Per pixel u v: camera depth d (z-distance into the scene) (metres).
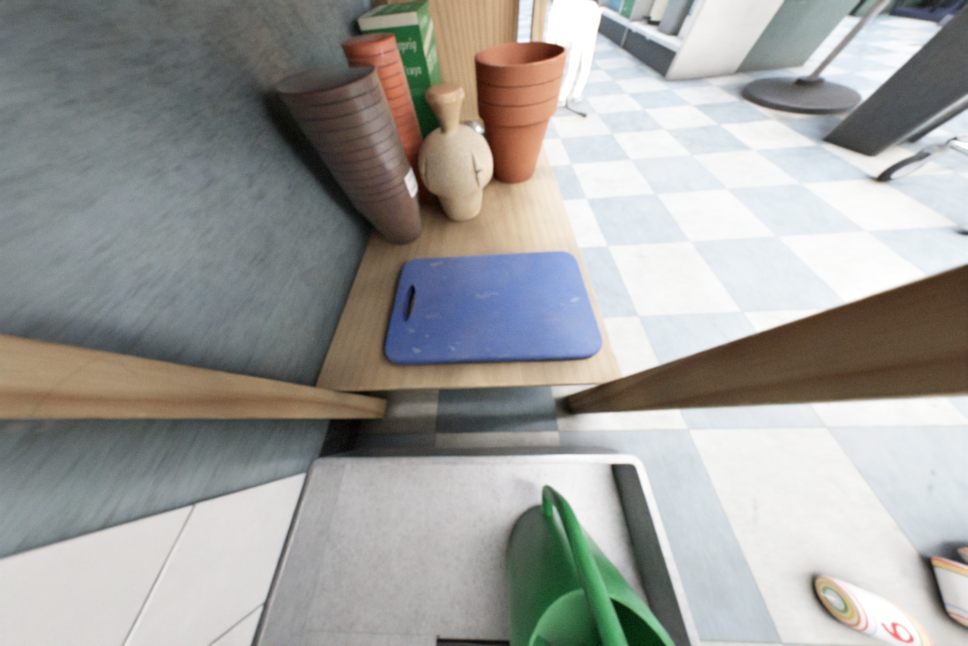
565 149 1.109
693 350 0.546
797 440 0.440
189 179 0.236
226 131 0.272
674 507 0.402
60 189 0.164
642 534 0.329
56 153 0.164
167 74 0.223
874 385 0.094
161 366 0.175
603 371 0.346
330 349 0.398
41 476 0.153
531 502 0.389
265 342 0.307
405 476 0.421
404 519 0.389
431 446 0.478
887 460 0.415
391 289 0.461
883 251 0.660
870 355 0.094
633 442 0.457
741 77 1.442
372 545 0.374
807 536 0.372
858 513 0.382
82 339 0.171
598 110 1.326
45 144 0.160
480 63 0.430
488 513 0.385
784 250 0.687
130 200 0.196
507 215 0.562
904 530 0.368
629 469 0.355
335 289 0.449
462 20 0.728
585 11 1.081
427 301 0.405
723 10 1.243
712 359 0.163
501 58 0.510
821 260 0.659
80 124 0.174
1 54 0.146
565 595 0.196
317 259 0.405
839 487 0.401
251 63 0.305
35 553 0.147
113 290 0.186
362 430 0.503
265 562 0.288
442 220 0.569
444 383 0.353
